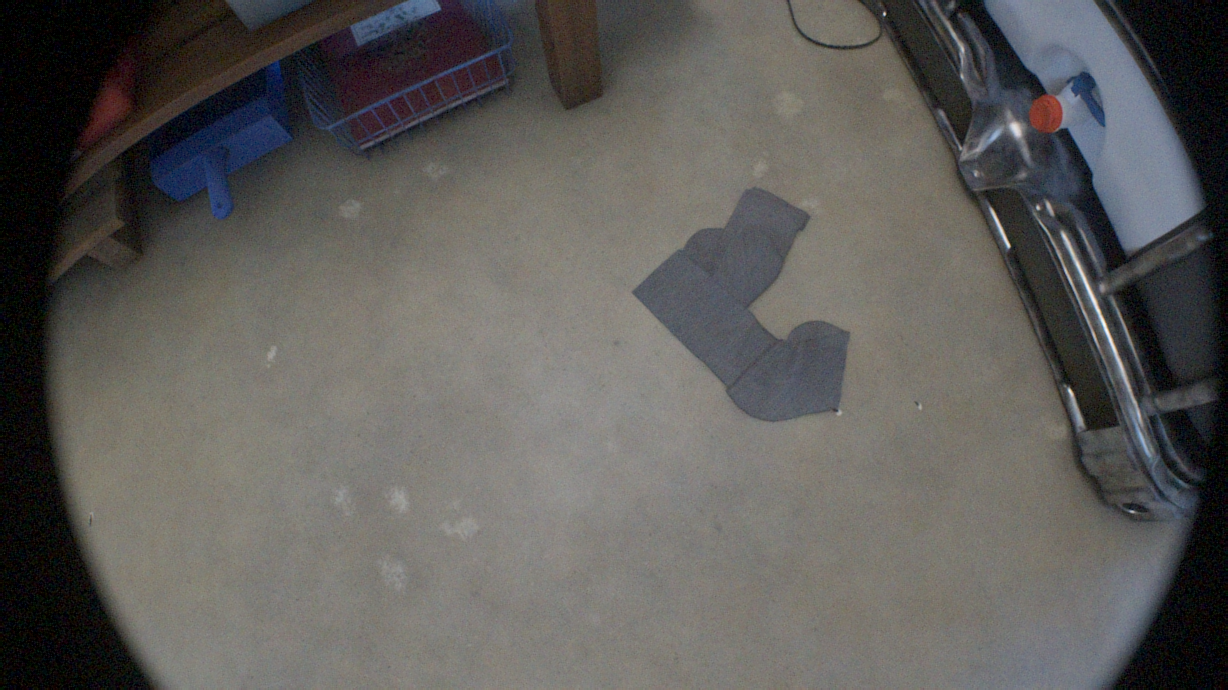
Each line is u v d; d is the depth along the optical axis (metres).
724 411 0.612
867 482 0.590
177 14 0.515
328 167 0.702
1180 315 0.437
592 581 0.562
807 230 0.675
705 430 0.606
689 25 0.768
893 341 0.635
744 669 0.538
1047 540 0.569
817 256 0.665
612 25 0.767
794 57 0.752
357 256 0.665
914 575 0.562
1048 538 0.570
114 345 0.632
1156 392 0.492
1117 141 0.466
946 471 0.593
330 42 0.734
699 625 0.550
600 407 0.613
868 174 0.699
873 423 0.608
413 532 0.575
